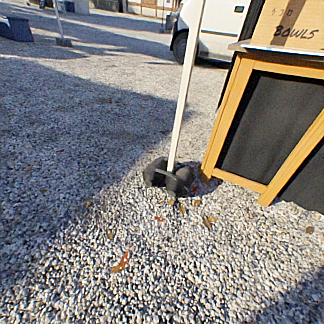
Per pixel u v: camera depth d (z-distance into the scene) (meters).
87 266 0.623
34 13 8.435
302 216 0.917
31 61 2.533
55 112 1.486
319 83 0.639
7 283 0.581
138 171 1.029
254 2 1.188
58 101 1.692
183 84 0.646
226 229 0.798
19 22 3.324
